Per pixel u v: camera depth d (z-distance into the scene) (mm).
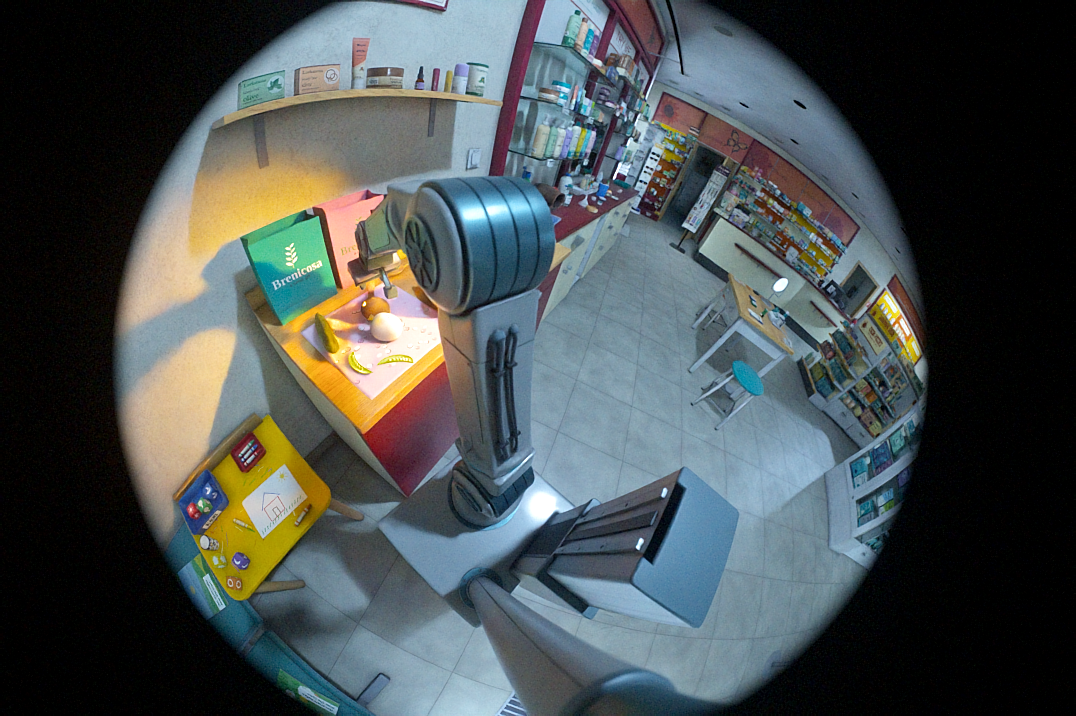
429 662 710
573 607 302
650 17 1065
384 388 535
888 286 2821
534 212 167
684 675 728
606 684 53
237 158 320
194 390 465
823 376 2473
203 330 446
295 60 257
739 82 1808
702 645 846
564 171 1711
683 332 2639
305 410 948
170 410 393
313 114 409
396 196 217
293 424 912
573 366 1945
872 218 2102
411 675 648
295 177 485
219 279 438
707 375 2275
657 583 163
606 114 1748
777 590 1043
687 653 822
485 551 484
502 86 833
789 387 2604
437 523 499
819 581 1038
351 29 288
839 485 1526
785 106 1571
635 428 1711
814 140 1791
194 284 376
